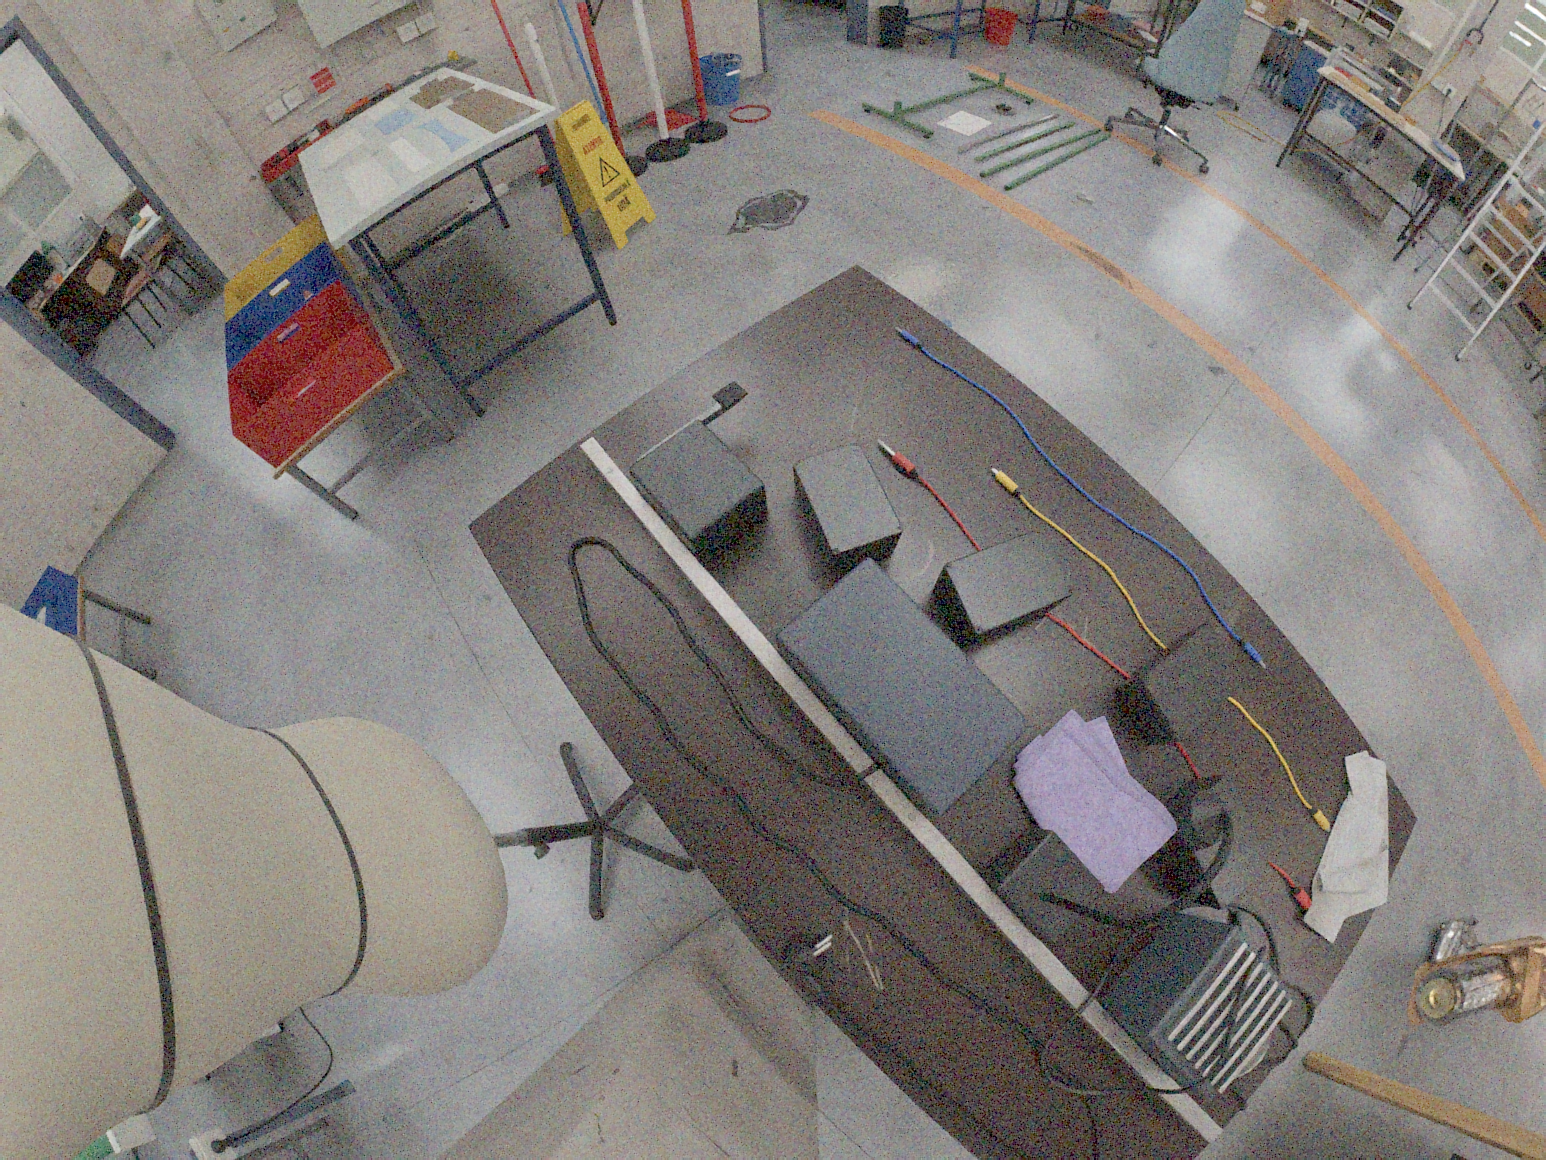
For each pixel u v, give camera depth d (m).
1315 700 0.502
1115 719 0.529
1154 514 0.614
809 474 0.598
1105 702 0.537
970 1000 0.436
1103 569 0.593
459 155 1.131
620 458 0.696
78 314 2.919
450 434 1.811
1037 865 0.432
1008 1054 0.408
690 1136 0.410
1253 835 0.410
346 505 1.690
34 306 2.450
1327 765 0.469
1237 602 0.561
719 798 0.535
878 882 0.492
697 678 0.583
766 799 0.531
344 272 1.588
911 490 0.649
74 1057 0.077
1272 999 0.300
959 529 0.626
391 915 0.386
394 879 0.408
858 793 0.527
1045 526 0.619
